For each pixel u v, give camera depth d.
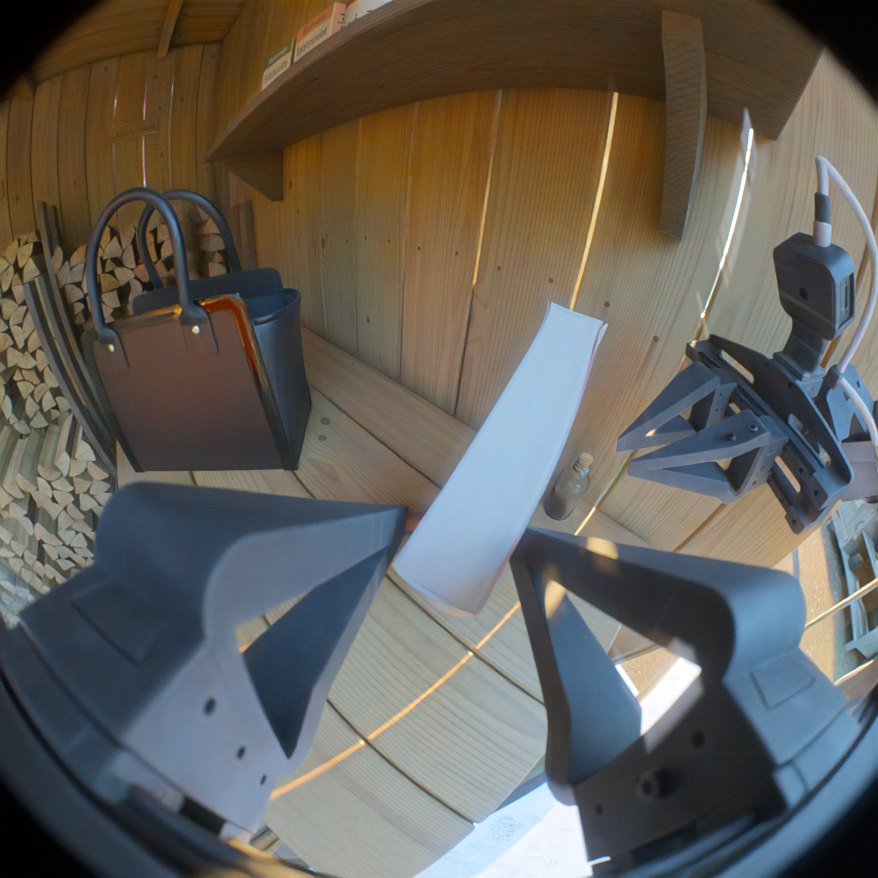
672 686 0.320
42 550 0.498
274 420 0.342
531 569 0.074
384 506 0.079
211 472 0.378
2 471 0.320
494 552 0.072
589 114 0.169
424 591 0.069
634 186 0.191
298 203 0.541
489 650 0.256
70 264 0.434
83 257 0.466
